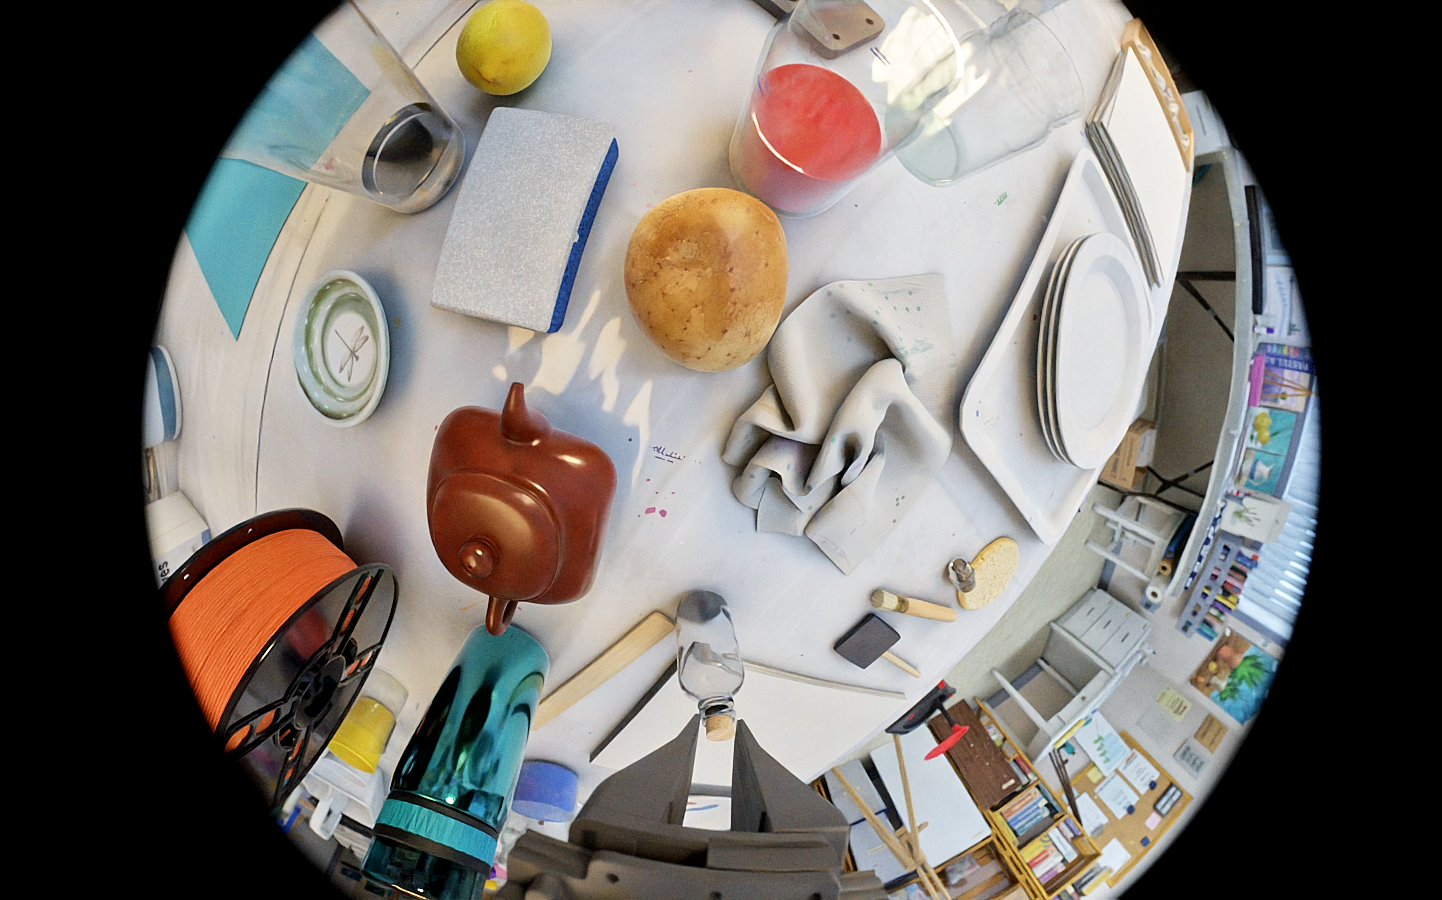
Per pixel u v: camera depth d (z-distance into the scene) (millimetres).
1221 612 775
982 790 1255
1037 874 651
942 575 274
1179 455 1115
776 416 178
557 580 146
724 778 310
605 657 228
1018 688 1917
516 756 138
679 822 73
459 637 209
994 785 1244
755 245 119
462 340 157
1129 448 1172
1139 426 1155
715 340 135
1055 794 985
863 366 200
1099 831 691
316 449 148
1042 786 1082
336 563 124
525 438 129
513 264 128
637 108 136
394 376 152
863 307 175
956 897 832
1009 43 136
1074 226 194
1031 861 734
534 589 132
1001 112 159
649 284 123
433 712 125
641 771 71
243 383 115
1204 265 670
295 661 74
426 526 181
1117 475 1274
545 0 96
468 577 123
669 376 185
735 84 139
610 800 55
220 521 128
